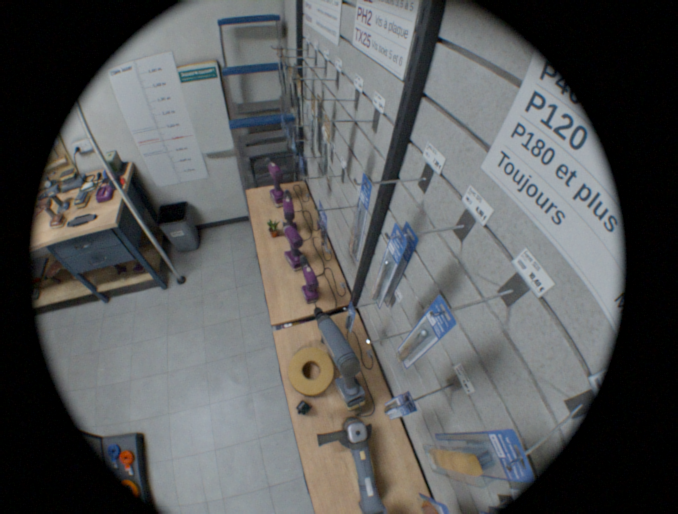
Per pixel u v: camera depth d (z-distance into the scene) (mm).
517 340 389
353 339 1146
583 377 281
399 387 920
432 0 342
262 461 1553
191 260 2429
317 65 1011
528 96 281
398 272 504
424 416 762
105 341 1915
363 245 966
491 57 315
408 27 450
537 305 344
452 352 570
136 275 2081
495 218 389
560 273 302
